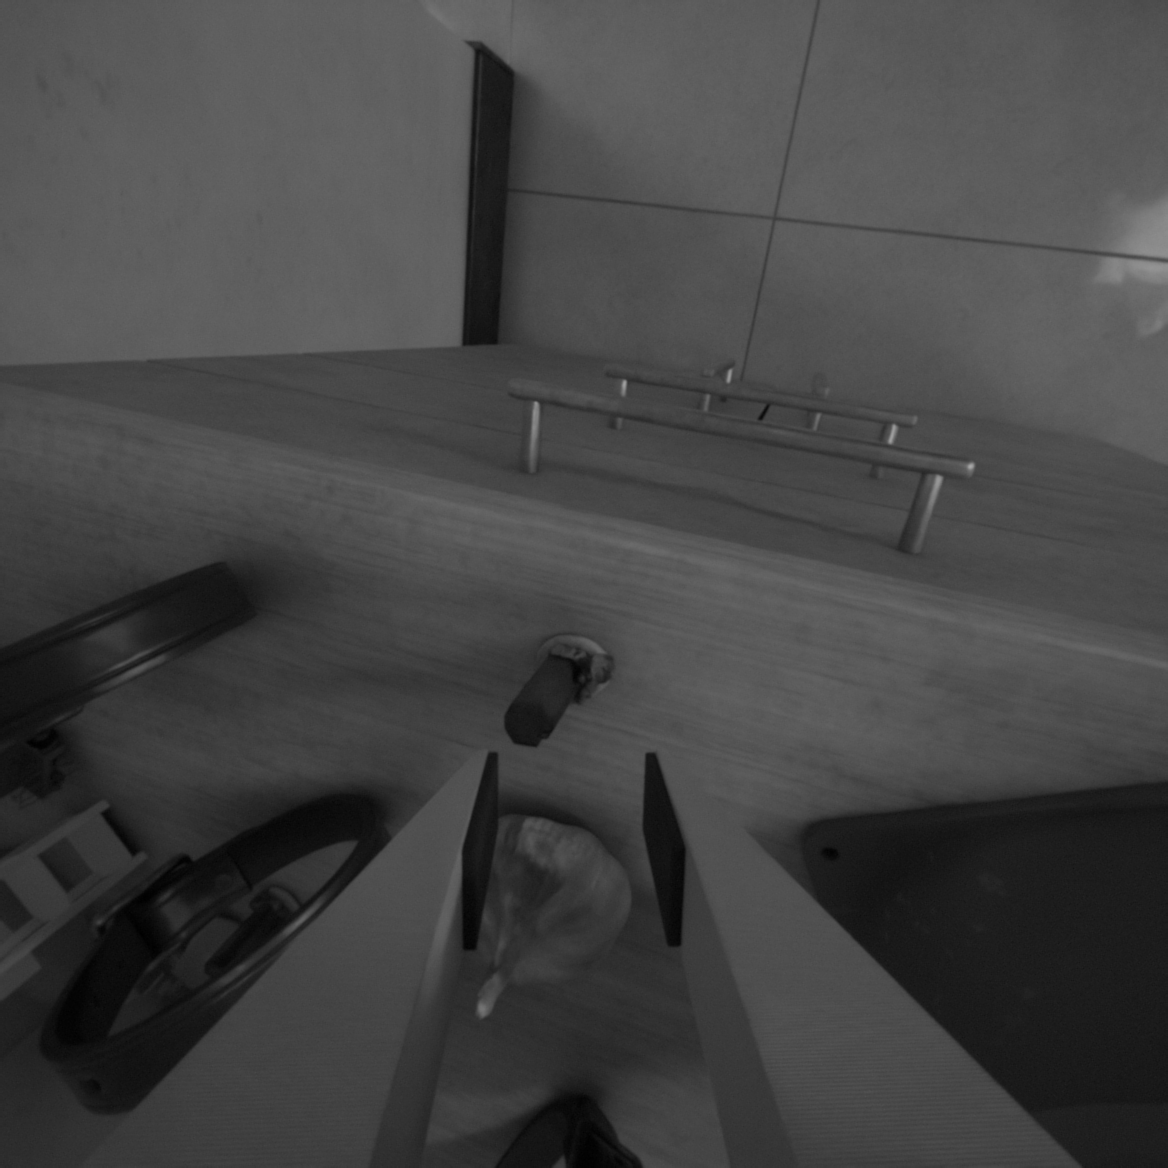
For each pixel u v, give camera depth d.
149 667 0.161
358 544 0.210
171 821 0.292
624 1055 0.257
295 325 0.623
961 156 0.778
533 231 0.946
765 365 0.917
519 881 0.193
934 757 0.178
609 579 0.188
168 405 0.311
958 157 0.779
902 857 0.186
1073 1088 0.115
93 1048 0.158
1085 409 0.827
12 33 0.371
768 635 0.180
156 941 0.234
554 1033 0.265
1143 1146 0.112
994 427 0.741
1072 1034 0.123
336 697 0.236
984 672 0.167
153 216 0.470
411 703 0.226
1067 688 0.162
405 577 0.209
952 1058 0.058
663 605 0.186
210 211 0.512
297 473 0.207
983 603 0.175
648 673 0.195
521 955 0.185
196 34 0.470
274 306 0.594
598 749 0.210
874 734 0.181
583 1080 0.270
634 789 0.211
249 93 0.521
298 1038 0.058
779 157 0.830
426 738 0.230
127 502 0.233
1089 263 0.777
